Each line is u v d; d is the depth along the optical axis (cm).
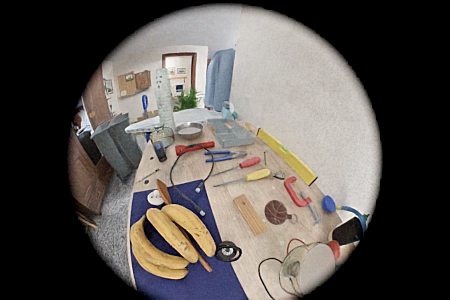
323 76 17.6
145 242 10.5
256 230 18.0
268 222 20.9
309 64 19.9
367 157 10.5
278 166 37.4
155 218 12.6
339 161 21.7
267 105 52.4
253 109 65.7
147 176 26.4
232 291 8.6
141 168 28.7
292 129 41.0
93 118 54.3
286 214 21.8
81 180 35.9
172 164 32.3
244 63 57.2
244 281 10.4
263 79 47.7
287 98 38.2
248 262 13.7
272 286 8.6
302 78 26.4
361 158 12.9
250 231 19.2
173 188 25.5
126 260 36.7
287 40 20.4
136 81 134.3
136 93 165.6
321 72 17.4
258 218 20.1
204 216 21.1
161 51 120.3
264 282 9.8
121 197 87.3
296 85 30.8
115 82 110.0
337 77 12.7
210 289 8.7
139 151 108.2
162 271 8.5
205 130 53.6
